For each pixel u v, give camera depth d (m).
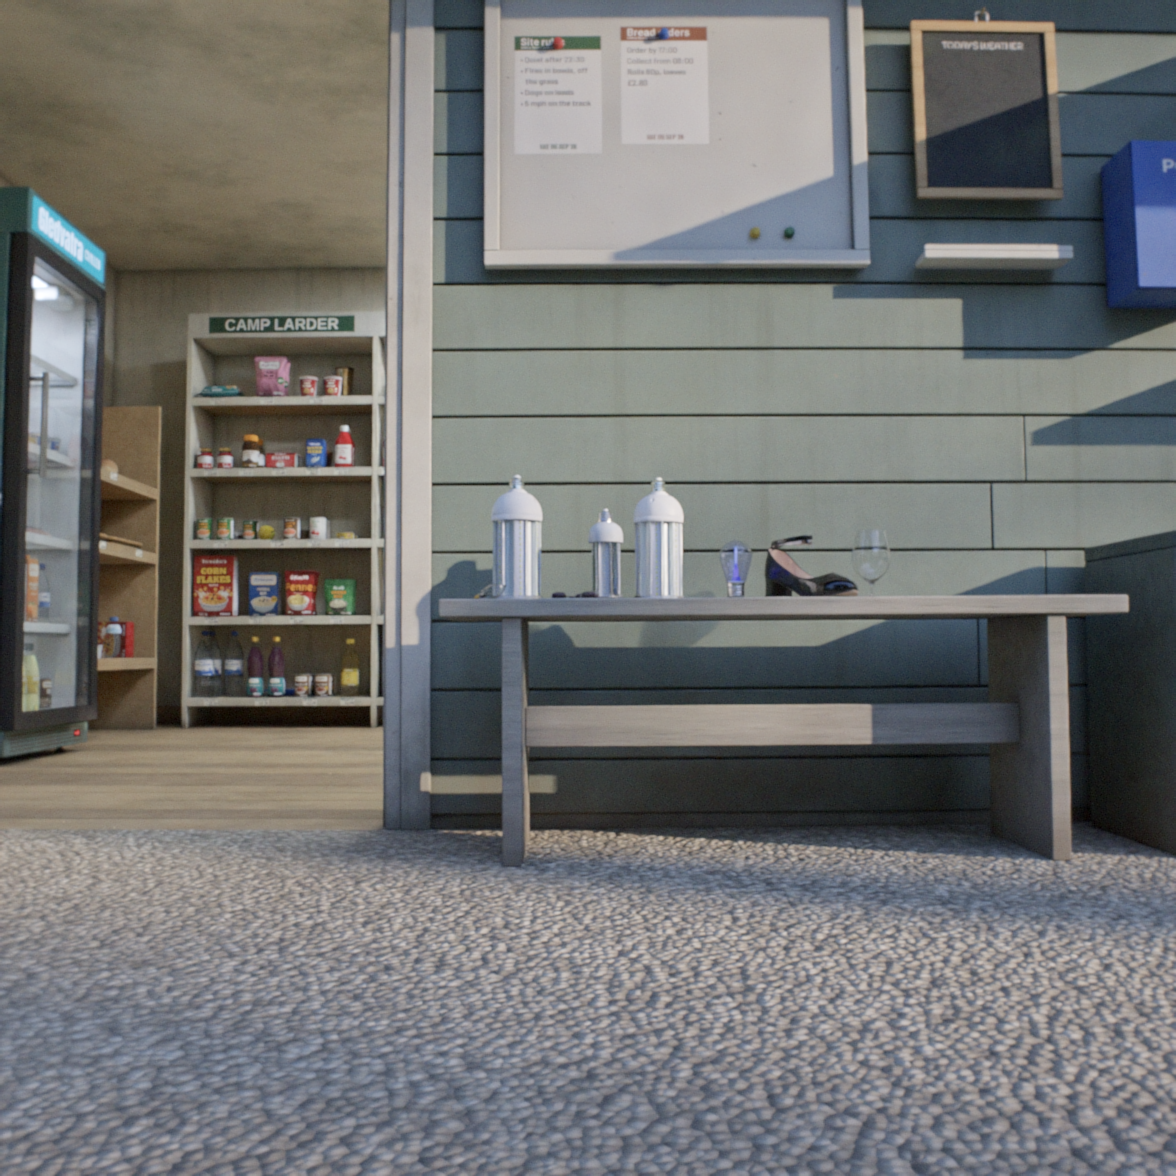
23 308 3.491
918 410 2.263
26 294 3.495
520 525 1.989
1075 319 2.274
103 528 5.133
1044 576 2.242
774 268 2.280
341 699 5.177
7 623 3.433
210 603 5.230
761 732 1.962
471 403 2.263
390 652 2.231
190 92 3.827
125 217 4.934
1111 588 2.077
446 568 2.242
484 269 2.279
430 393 2.255
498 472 2.253
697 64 2.281
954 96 2.260
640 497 2.252
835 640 2.236
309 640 5.528
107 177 4.509
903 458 2.255
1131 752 2.001
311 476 5.390
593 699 2.228
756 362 2.268
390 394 2.261
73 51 3.540
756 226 2.262
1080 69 2.306
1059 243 2.284
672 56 2.282
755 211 2.264
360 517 5.564
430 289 2.267
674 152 2.271
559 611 1.838
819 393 2.264
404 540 2.237
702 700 2.229
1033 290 2.277
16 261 3.500
